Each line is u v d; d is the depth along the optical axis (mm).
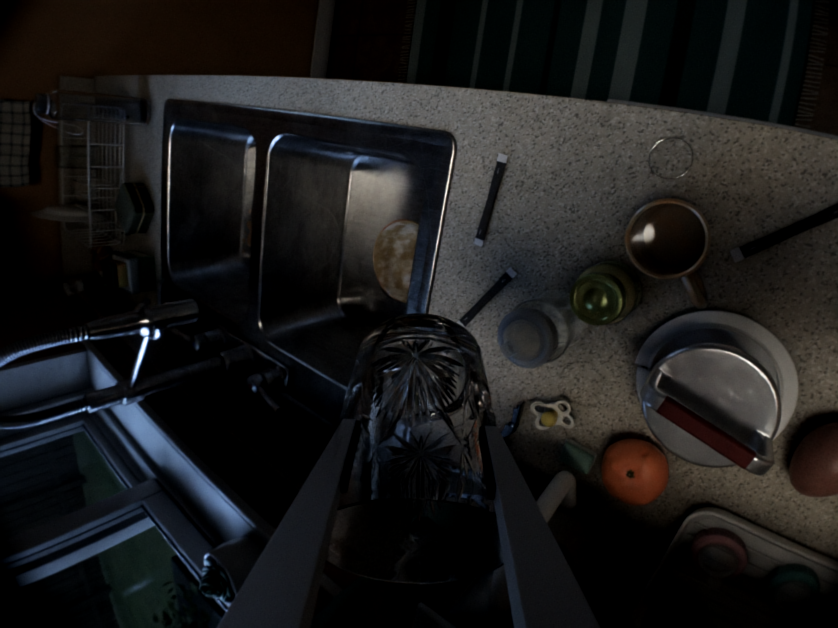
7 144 1023
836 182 338
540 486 550
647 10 1154
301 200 839
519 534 117
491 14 1416
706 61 1095
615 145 442
